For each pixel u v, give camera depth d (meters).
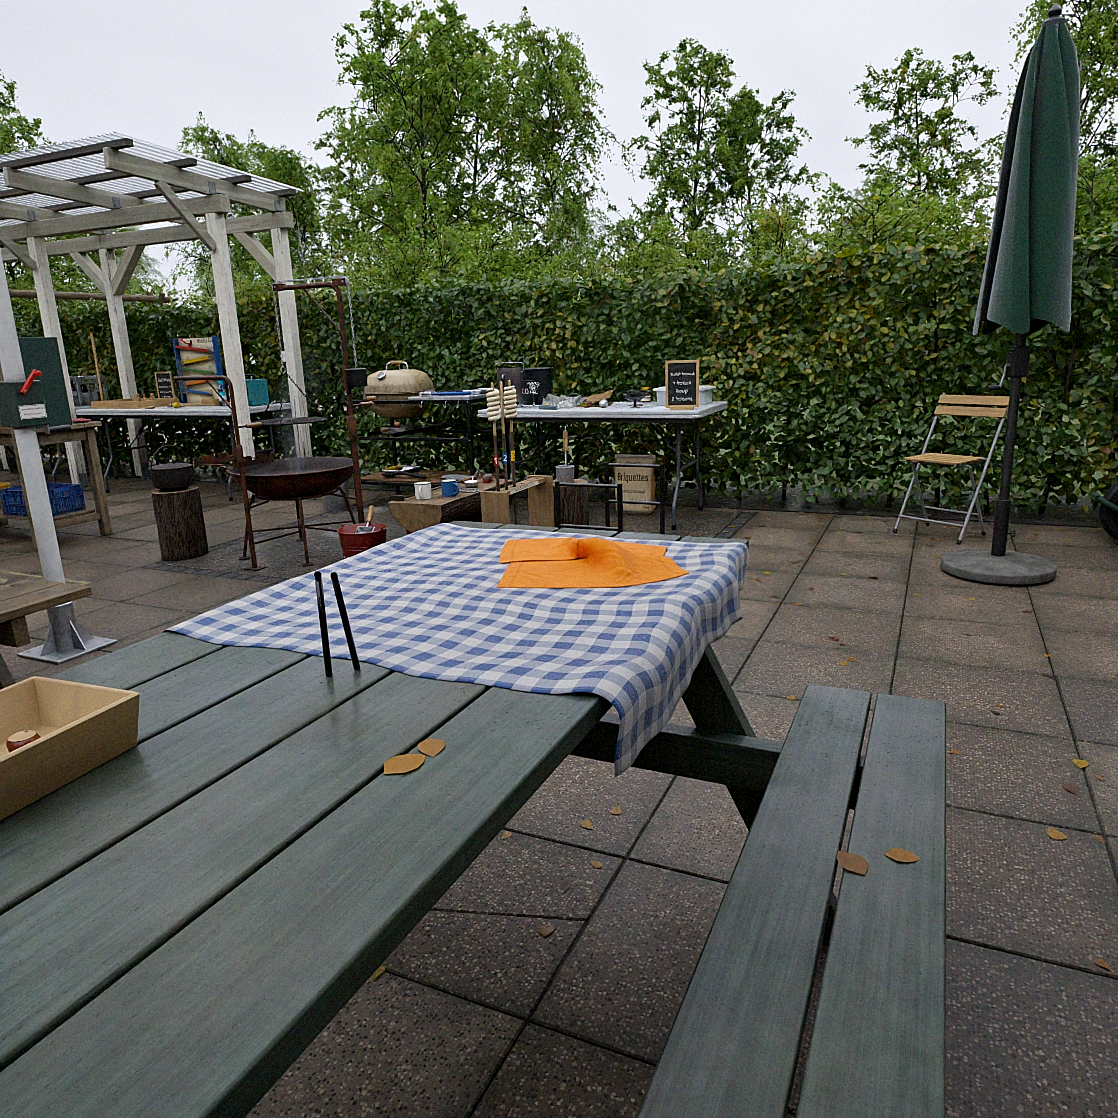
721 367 5.494
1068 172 3.374
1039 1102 1.243
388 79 23.014
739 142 25.057
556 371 6.083
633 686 1.004
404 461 6.985
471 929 1.658
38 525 3.186
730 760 1.528
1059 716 2.474
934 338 5.155
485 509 3.786
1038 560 3.882
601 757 1.648
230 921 0.599
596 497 6.221
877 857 1.125
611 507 5.850
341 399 7.080
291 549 4.933
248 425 4.381
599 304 5.859
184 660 1.118
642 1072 1.319
